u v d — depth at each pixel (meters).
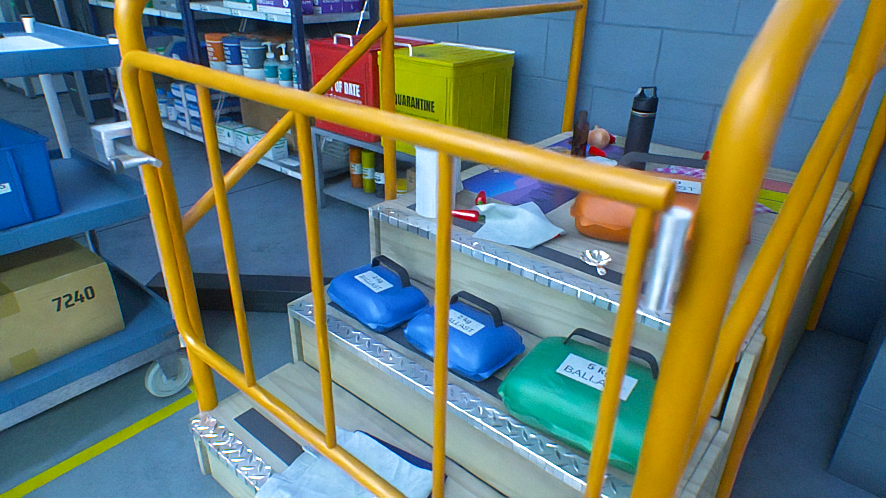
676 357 0.489
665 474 0.540
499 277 1.325
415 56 2.140
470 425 1.121
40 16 4.429
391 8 1.372
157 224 1.043
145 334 1.436
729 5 1.835
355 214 2.748
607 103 2.198
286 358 1.759
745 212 0.421
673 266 0.433
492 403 1.108
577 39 2.110
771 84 0.393
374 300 1.300
